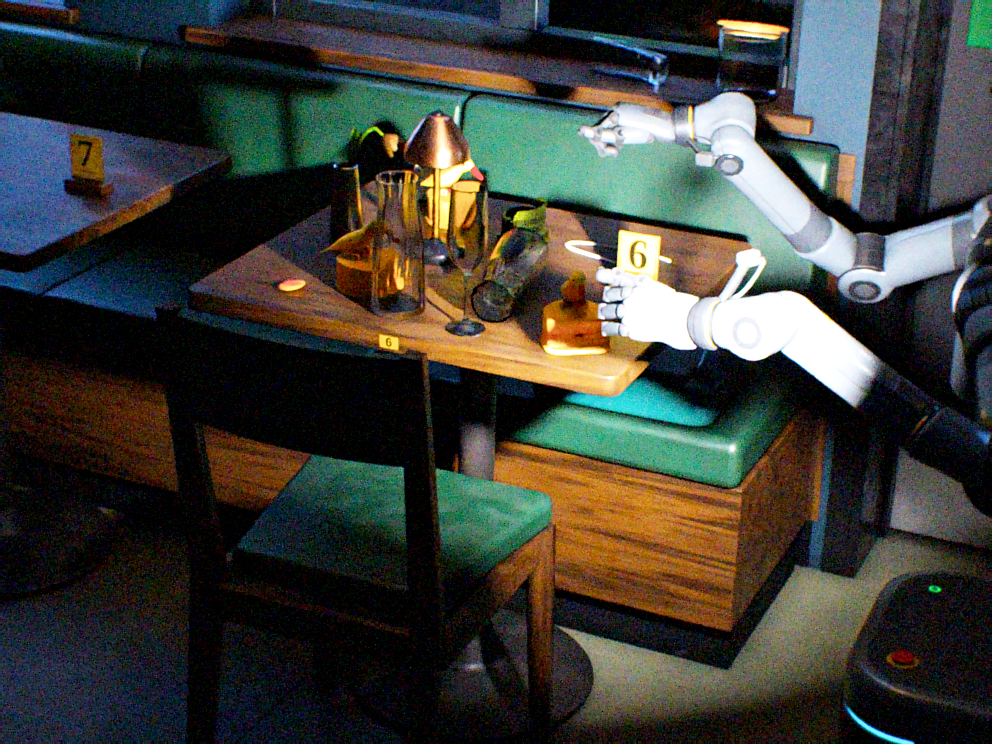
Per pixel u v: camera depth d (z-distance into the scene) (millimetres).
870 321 3508
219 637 2838
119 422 3734
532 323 2849
